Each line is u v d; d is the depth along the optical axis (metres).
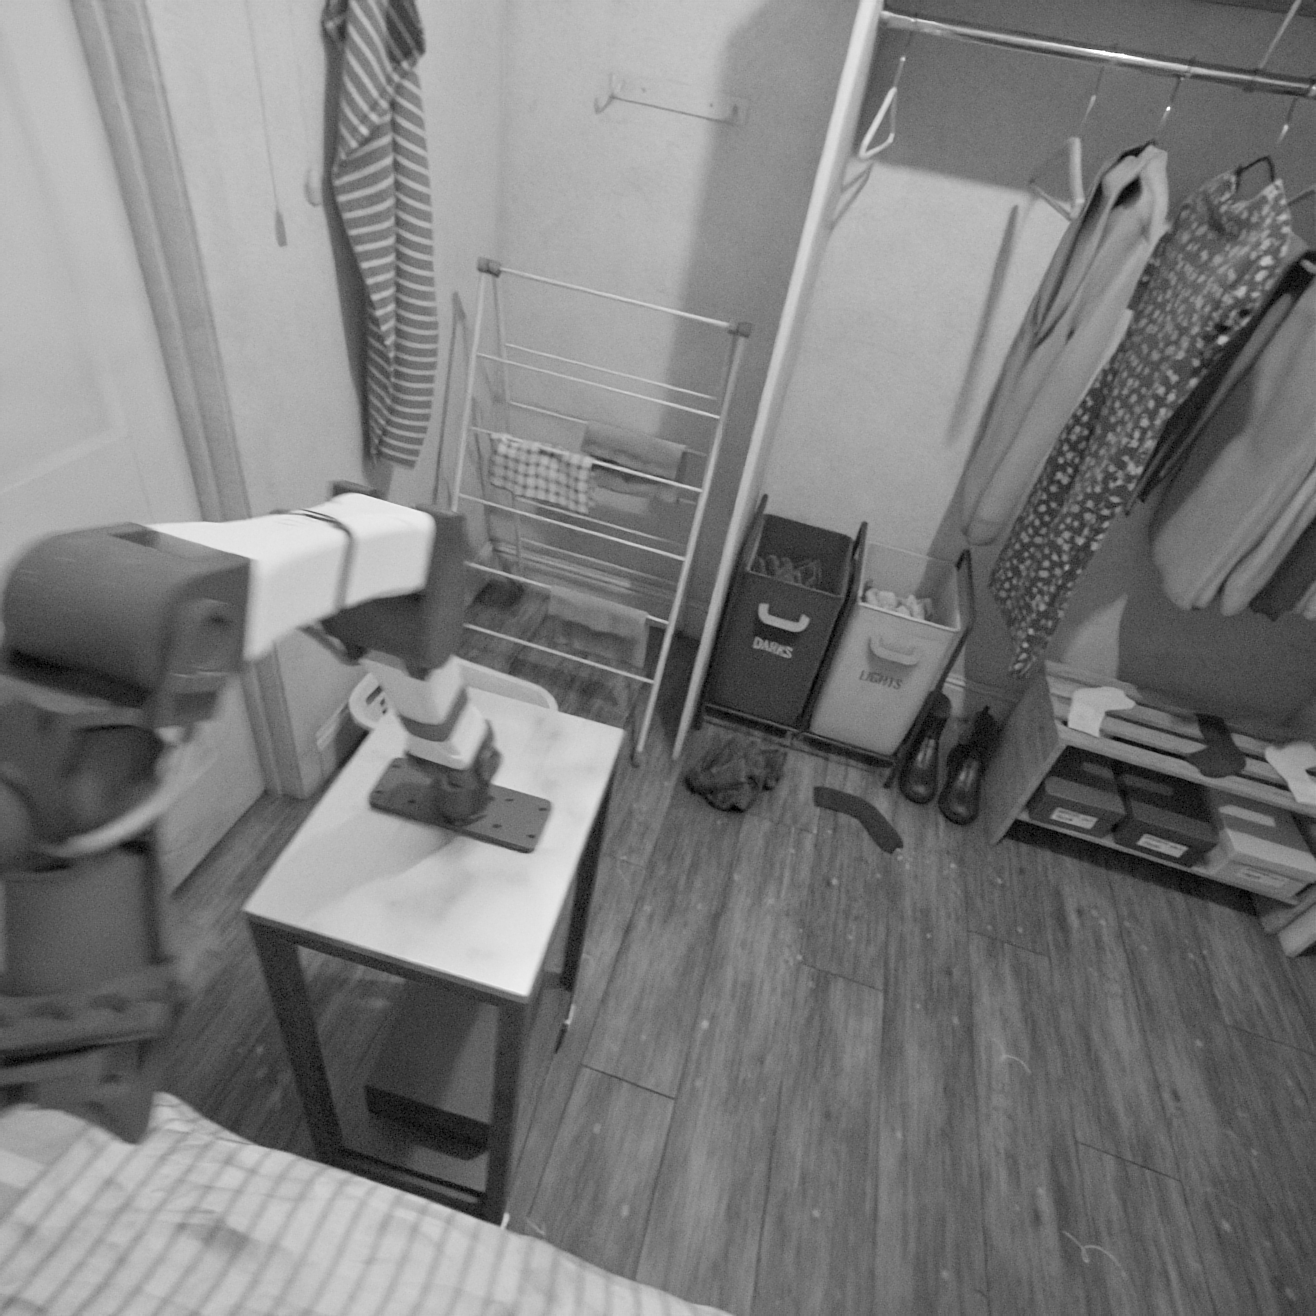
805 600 1.956
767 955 1.762
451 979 0.758
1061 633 2.256
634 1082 1.513
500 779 0.940
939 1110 1.561
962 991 1.767
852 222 1.805
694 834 1.989
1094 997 1.808
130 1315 0.546
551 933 0.809
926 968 1.798
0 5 0.902
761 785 2.059
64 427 1.111
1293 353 1.551
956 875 2.016
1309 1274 1.457
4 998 0.315
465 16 1.613
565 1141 1.419
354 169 1.324
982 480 1.624
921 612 2.036
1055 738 1.890
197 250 1.129
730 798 2.049
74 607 0.312
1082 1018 1.763
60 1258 0.563
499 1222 1.175
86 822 0.321
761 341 2.012
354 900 0.793
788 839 2.023
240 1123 1.367
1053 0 1.512
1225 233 1.377
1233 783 1.827
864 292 1.882
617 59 1.747
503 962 0.767
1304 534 1.463
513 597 2.624
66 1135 0.616
